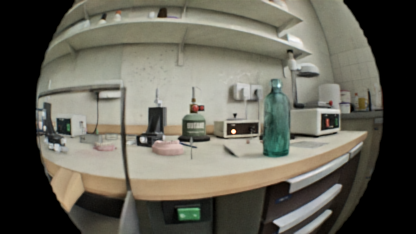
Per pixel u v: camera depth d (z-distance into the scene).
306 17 1.207
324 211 0.380
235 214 0.426
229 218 0.463
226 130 0.682
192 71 0.870
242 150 0.440
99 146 0.357
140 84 0.793
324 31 1.267
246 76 0.960
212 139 0.689
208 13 0.906
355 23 0.641
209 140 0.640
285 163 0.282
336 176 0.382
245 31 0.703
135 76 0.785
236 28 0.690
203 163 0.315
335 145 0.370
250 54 0.974
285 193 0.306
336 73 1.228
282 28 1.000
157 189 0.212
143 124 0.793
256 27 1.000
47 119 0.222
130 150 0.405
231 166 0.291
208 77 0.894
